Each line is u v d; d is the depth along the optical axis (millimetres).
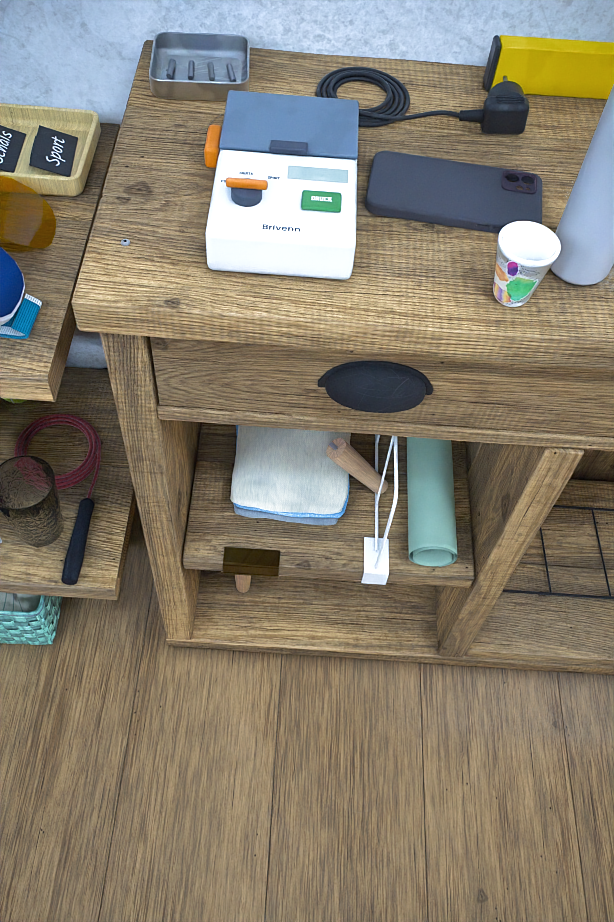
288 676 1358
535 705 1354
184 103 804
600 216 629
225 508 1099
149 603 1415
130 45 876
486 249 713
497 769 1294
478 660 1290
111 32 865
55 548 1130
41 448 1218
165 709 1317
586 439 801
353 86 835
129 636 1380
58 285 798
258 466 1086
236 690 1340
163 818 1228
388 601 1332
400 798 1262
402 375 723
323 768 1280
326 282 680
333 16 841
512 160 783
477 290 684
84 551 1117
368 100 823
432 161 758
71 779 1251
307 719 1321
